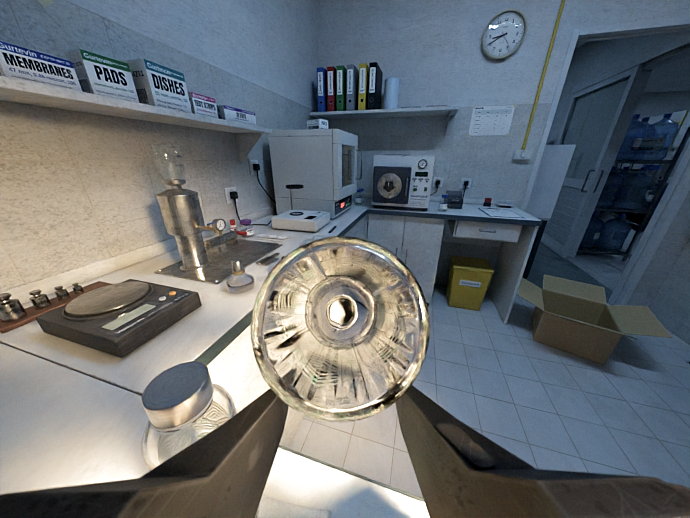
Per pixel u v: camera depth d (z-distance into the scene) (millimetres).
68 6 662
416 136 2096
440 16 1765
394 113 1907
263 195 1587
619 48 2775
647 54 2319
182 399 168
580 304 1842
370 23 1897
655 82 5121
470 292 2049
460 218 1719
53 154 668
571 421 1224
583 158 3165
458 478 61
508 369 1523
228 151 1261
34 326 557
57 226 692
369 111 1890
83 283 746
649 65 2352
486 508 51
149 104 759
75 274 732
